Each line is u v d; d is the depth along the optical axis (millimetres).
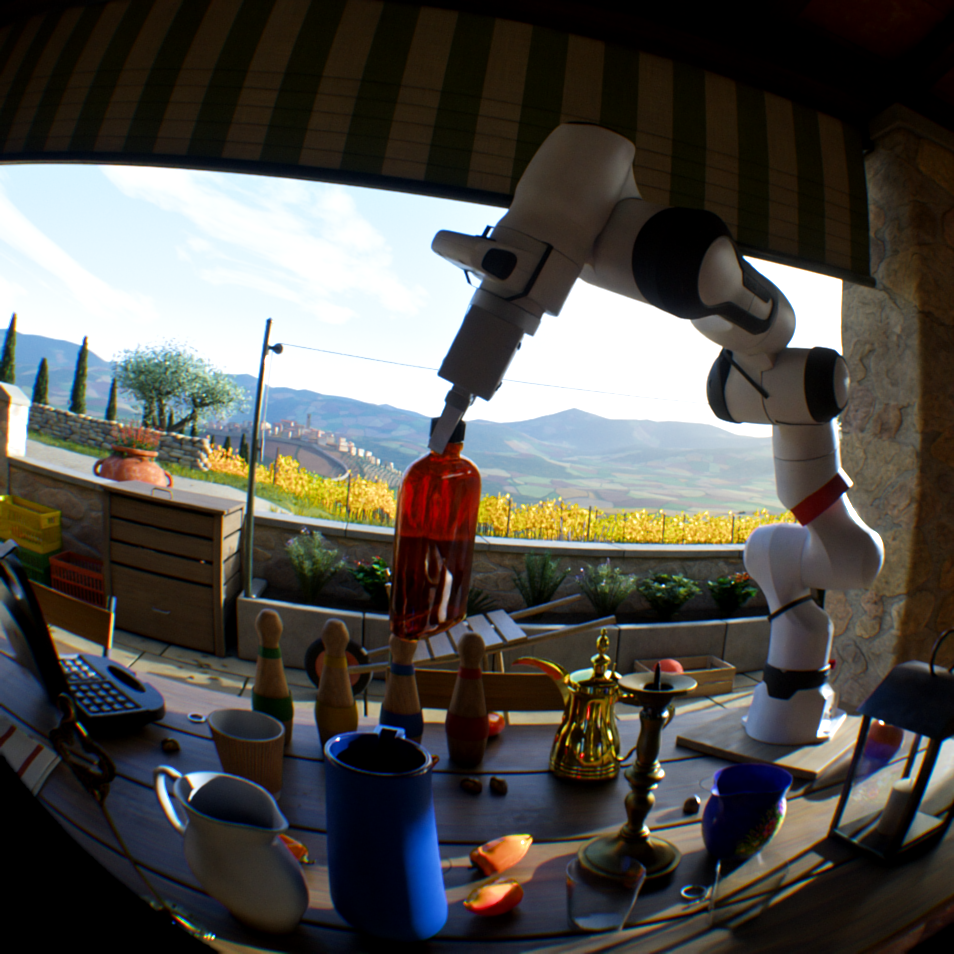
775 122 1575
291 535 3555
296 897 306
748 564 1043
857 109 1637
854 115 1672
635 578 3854
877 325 1621
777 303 728
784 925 368
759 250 1492
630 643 3438
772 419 888
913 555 1359
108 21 1099
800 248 1548
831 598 1614
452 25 1356
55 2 1034
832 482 938
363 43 1289
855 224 1610
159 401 17167
